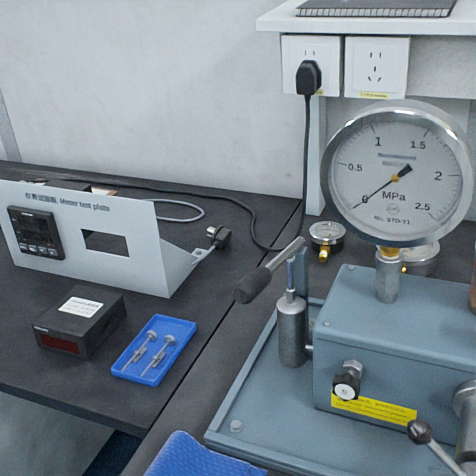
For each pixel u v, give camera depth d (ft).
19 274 3.450
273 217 3.817
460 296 2.205
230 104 3.868
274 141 3.881
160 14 3.729
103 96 4.258
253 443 2.224
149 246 2.984
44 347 2.846
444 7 2.387
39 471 4.526
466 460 1.750
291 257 2.303
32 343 2.898
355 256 3.353
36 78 4.424
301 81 2.671
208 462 2.198
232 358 2.700
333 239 3.309
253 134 3.918
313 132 3.483
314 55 2.678
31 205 3.188
